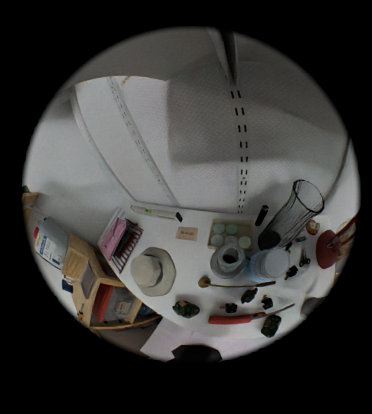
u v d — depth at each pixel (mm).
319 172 88
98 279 152
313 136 58
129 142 245
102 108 146
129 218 466
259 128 122
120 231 319
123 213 516
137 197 542
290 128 86
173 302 155
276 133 111
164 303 154
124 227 326
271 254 99
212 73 71
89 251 268
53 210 141
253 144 150
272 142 127
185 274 218
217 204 330
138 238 343
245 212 309
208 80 85
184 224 347
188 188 319
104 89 87
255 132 131
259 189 220
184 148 215
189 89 107
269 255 100
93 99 105
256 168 184
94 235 403
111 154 318
